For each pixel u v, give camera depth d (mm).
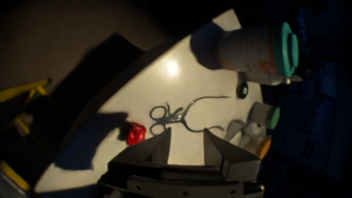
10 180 89
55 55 652
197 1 1041
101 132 196
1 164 86
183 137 277
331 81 1876
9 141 487
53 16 553
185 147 287
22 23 405
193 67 248
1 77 391
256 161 56
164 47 448
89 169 195
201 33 239
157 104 232
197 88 264
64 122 780
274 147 1932
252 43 177
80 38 715
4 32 300
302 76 1126
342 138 793
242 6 1190
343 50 1075
